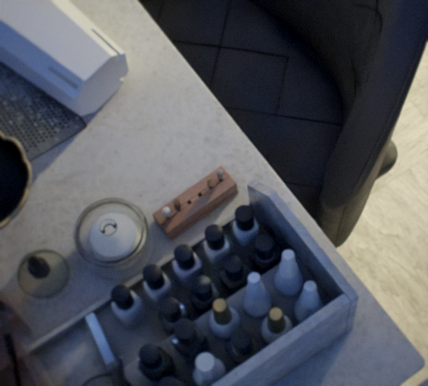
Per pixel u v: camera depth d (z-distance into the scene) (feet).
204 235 3.276
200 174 3.467
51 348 3.174
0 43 3.425
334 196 4.023
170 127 3.550
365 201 4.356
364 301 3.256
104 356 3.111
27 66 3.423
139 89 3.621
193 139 3.528
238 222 3.130
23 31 3.387
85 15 3.767
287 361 2.975
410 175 6.182
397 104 3.708
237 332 2.799
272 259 3.164
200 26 4.880
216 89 4.718
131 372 2.987
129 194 3.439
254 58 4.795
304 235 2.940
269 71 4.756
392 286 5.870
